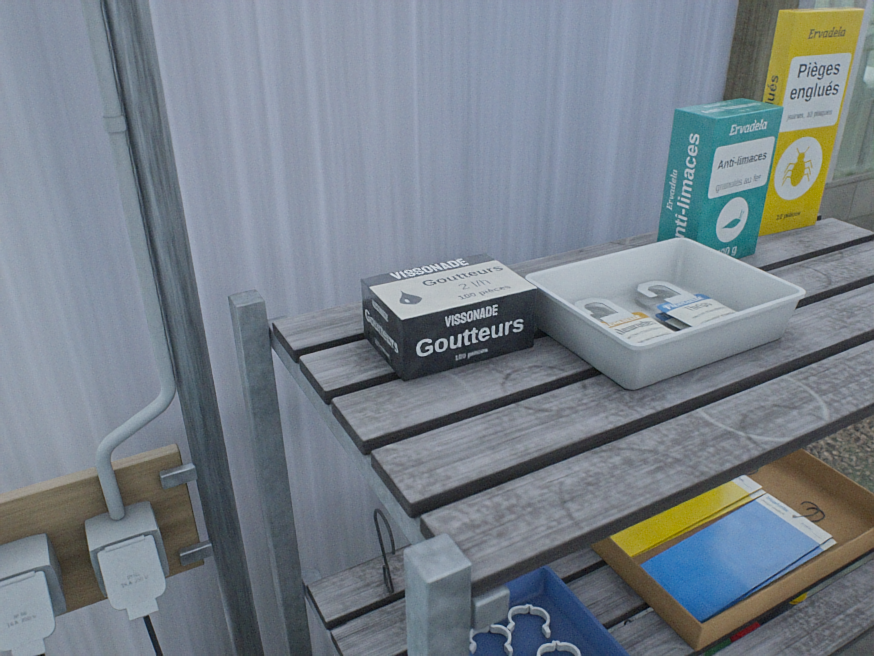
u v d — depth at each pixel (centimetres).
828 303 74.3
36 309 81.6
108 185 79.9
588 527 46.7
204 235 87.4
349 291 100.3
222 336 94.0
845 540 93.6
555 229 113.4
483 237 107.4
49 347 84.0
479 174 102.5
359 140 91.9
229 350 95.3
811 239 89.8
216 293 91.2
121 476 81.2
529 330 65.9
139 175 67.5
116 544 77.7
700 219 77.9
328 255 96.5
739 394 59.9
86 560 83.4
